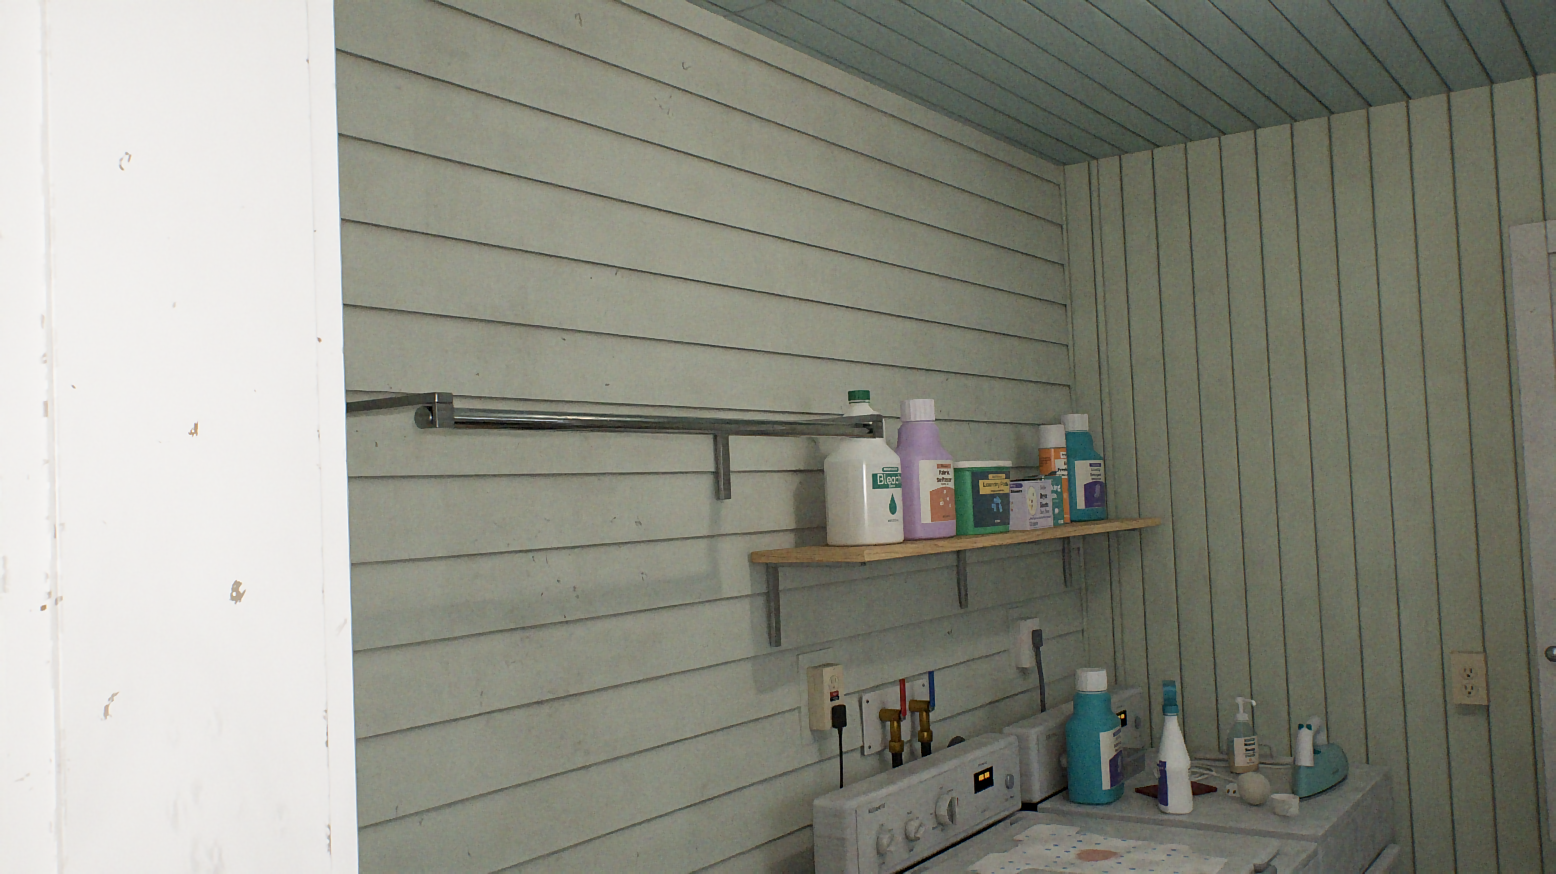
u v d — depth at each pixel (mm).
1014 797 2768
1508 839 2988
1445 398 3071
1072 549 3560
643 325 2160
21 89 520
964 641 3013
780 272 2495
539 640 1935
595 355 2068
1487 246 3024
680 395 2227
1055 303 3565
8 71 516
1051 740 2924
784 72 2555
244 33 596
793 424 1935
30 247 519
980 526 2727
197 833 556
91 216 534
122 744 532
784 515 2457
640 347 2159
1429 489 3088
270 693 587
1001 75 2798
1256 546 3313
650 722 2119
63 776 512
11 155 515
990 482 2757
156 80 560
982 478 2733
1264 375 3306
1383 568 3144
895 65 2703
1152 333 3472
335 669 621
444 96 1849
